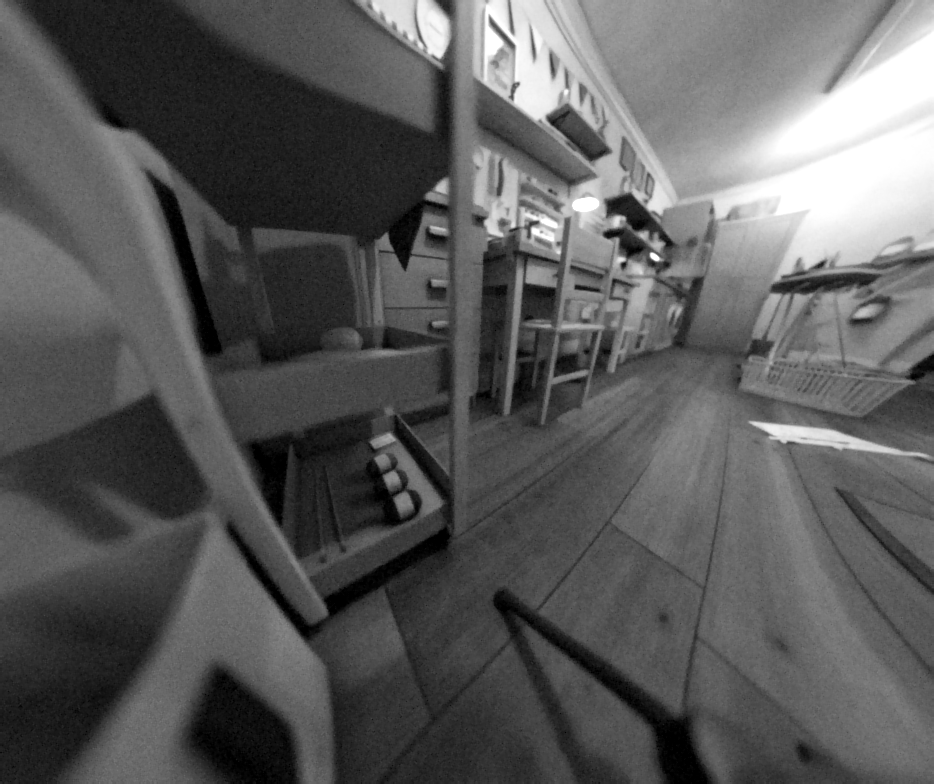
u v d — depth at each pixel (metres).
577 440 0.858
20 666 0.118
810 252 2.297
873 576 0.369
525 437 0.882
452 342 0.273
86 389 0.201
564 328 0.815
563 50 1.210
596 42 1.250
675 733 0.151
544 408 0.931
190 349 0.138
